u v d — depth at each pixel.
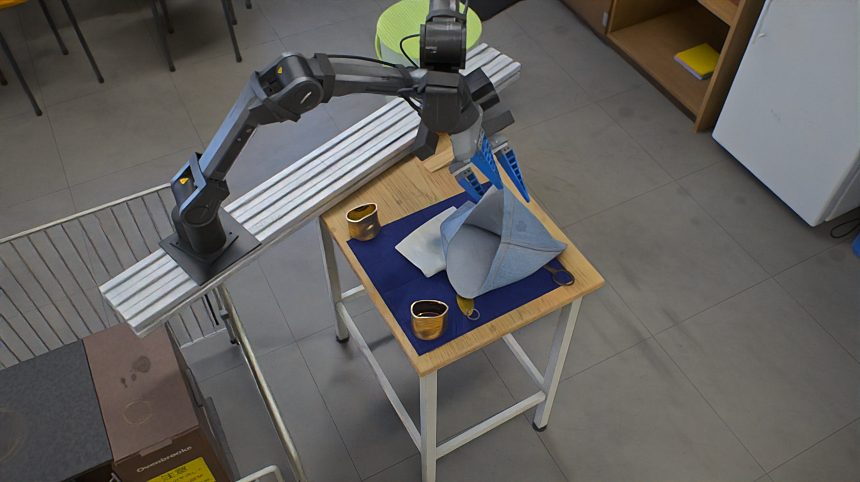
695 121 2.642
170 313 1.323
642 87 2.777
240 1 3.118
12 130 2.607
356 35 2.972
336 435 1.893
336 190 1.482
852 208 2.335
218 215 1.332
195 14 3.056
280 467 1.839
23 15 3.045
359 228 1.431
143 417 1.425
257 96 1.163
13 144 2.562
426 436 1.541
